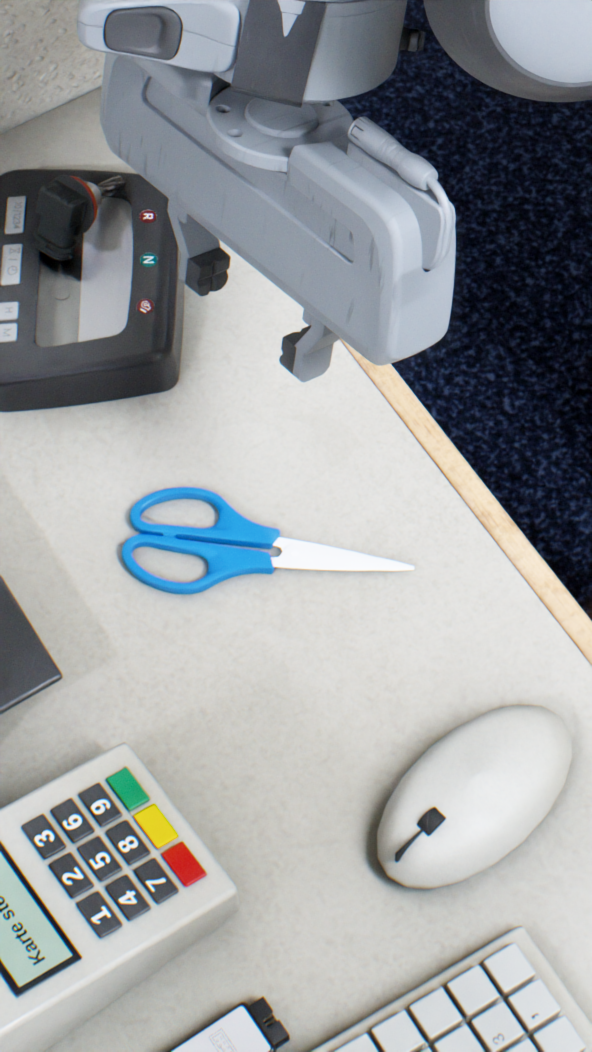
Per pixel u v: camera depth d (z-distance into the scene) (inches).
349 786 38.21
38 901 34.52
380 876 37.20
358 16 33.42
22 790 37.64
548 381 78.01
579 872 37.52
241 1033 34.82
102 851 35.43
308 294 35.55
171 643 39.68
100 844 35.52
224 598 40.35
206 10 33.30
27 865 34.98
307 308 35.72
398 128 84.82
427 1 30.53
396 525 41.61
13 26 44.88
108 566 40.57
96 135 47.02
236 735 38.65
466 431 76.44
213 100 36.05
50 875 34.96
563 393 77.74
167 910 35.05
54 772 37.91
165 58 33.82
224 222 36.69
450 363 78.18
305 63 33.46
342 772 38.36
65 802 35.91
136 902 34.92
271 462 42.27
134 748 38.32
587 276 81.05
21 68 45.95
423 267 34.18
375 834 37.68
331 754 38.56
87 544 40.82
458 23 30.19
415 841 36.59
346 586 40.71
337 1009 35.66
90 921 34.47
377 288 34.22
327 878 37.10
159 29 33.66
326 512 41.67
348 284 34.74
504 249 81.55
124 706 38.82
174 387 43.17
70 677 39.08
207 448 42.35
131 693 38.99
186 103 36.58
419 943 36.50
